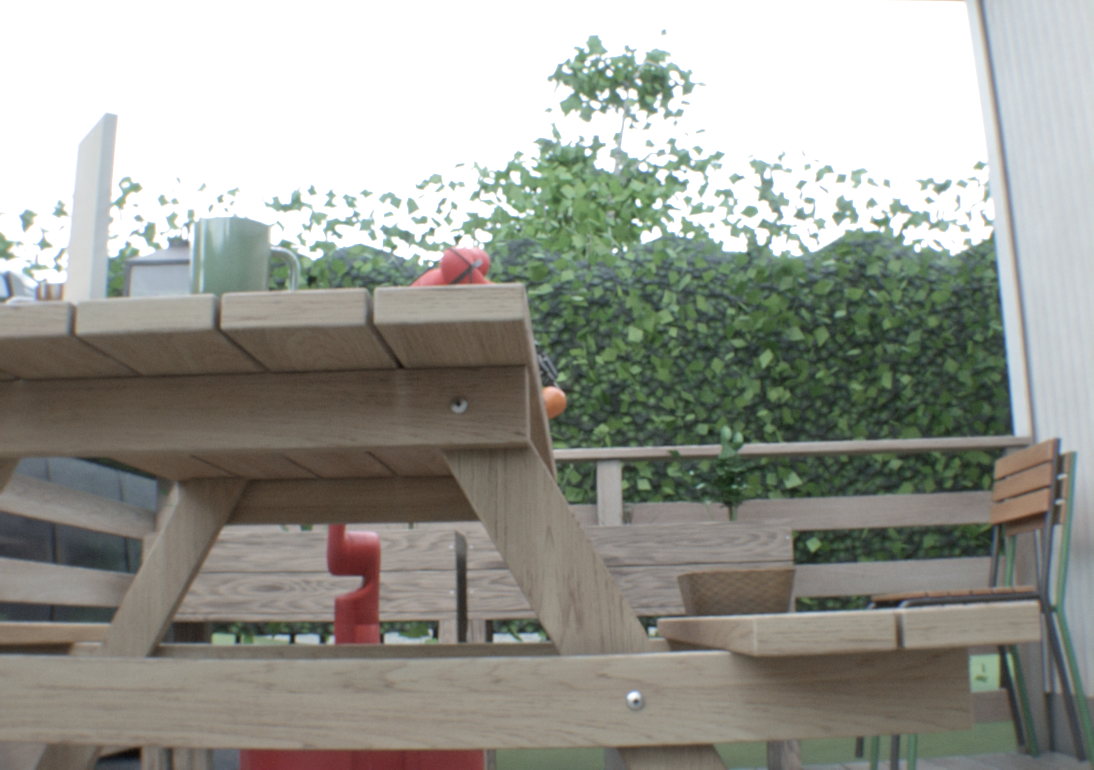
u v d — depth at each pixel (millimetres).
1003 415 4828
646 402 4883
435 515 2089
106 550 3462
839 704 1144
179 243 1741
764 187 4900
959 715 1139
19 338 1049
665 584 3094
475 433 1203
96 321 1047
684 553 3108
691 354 4926
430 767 2144
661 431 4855
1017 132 3542
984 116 3765
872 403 4871
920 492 4757
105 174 1128
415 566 3116
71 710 1157
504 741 1145
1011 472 3162
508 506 1228
